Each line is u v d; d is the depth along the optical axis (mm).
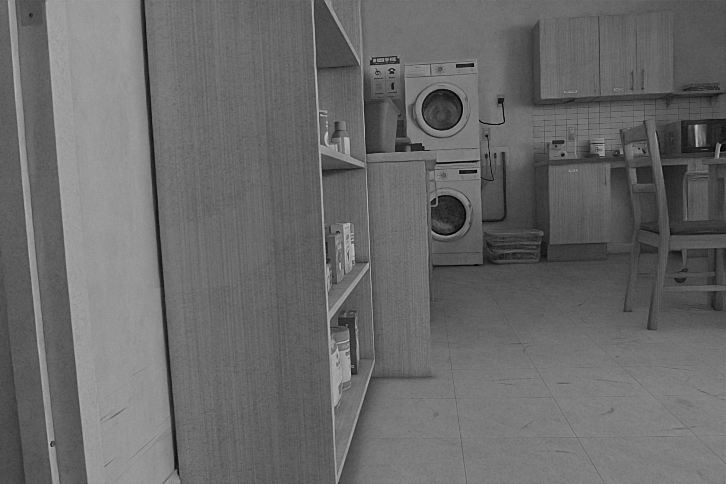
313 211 1166
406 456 1482
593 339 2501
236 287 1198
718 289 2554
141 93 1164
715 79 5217
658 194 2550
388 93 5536
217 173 1180
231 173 1177
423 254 2067
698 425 1574
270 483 1230
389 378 2110
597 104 5346
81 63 959
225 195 1182
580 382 1970
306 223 1170
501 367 2177
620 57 4969
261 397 1214
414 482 1347
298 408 1208
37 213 882
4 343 908
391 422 1707
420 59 5478
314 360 1195
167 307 1218
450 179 4938
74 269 904
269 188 1171
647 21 4918
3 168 864
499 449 1497
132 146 1122
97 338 981
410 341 2101
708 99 5238
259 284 1192
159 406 1196
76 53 945
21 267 876
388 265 2084
